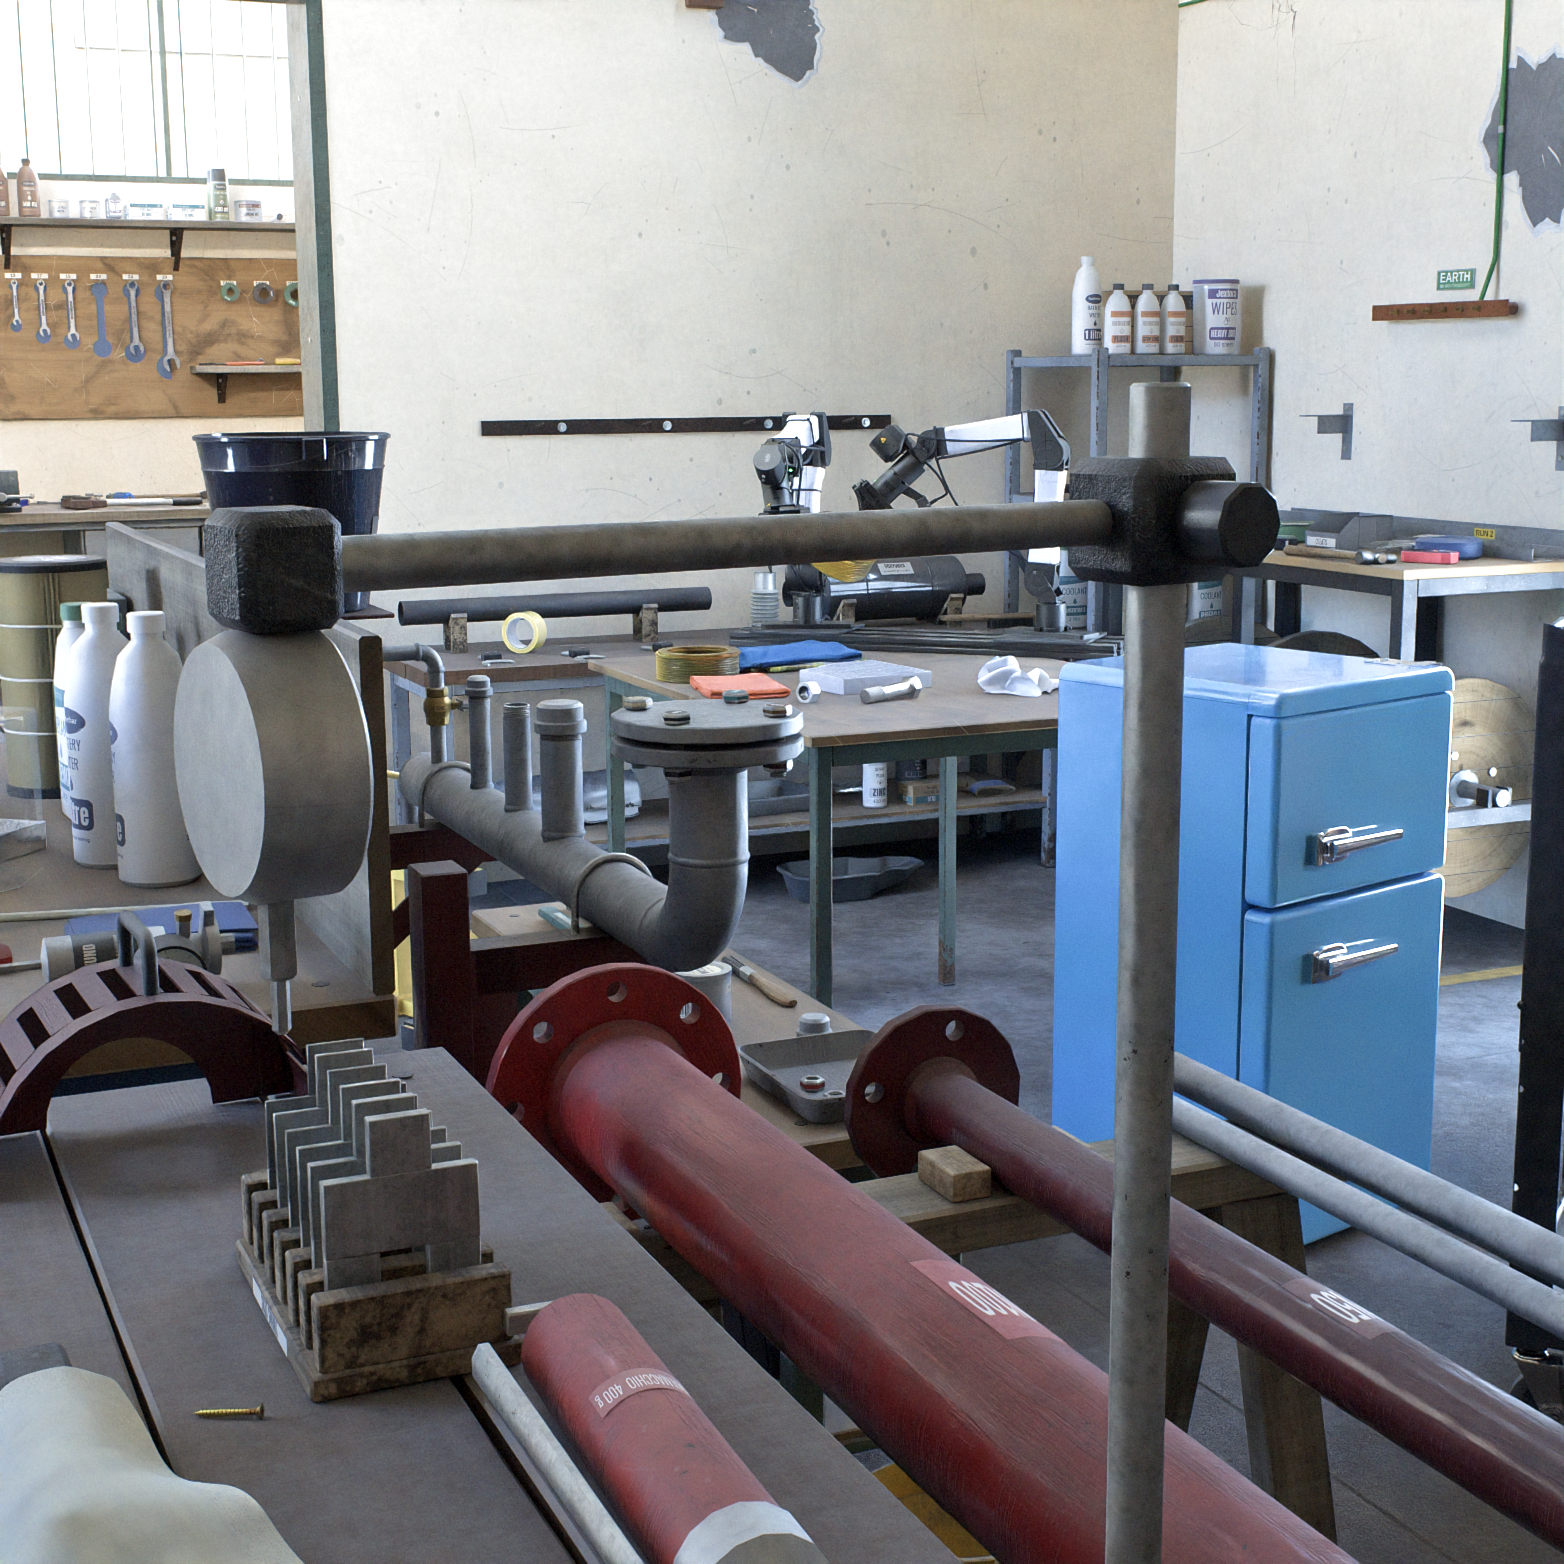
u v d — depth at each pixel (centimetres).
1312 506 612.4
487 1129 150.7
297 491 277.3
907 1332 128.0
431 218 572.3
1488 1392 128.9
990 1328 125.2
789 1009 285.0
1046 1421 115.6
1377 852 343.1
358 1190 111.8
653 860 626.6
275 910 45.8
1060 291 650.1
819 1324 135.2
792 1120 242.7
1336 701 331.5
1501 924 554.3
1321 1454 184.8
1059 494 458.0
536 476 594.7
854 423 629.3
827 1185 147.4
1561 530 521.7
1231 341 620.1
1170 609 58.1
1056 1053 366.7
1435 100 555.0
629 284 596.6
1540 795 268.9
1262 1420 183.1
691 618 619.4
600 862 241.9
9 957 190.4
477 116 572.9
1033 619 664.2
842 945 538.1
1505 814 508.0
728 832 213.1
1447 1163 388.0
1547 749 267.7
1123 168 652.0
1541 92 521.8
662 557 49.5
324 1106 122.8
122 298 870.2
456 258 576.6
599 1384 101.0
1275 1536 102.6
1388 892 346.5
